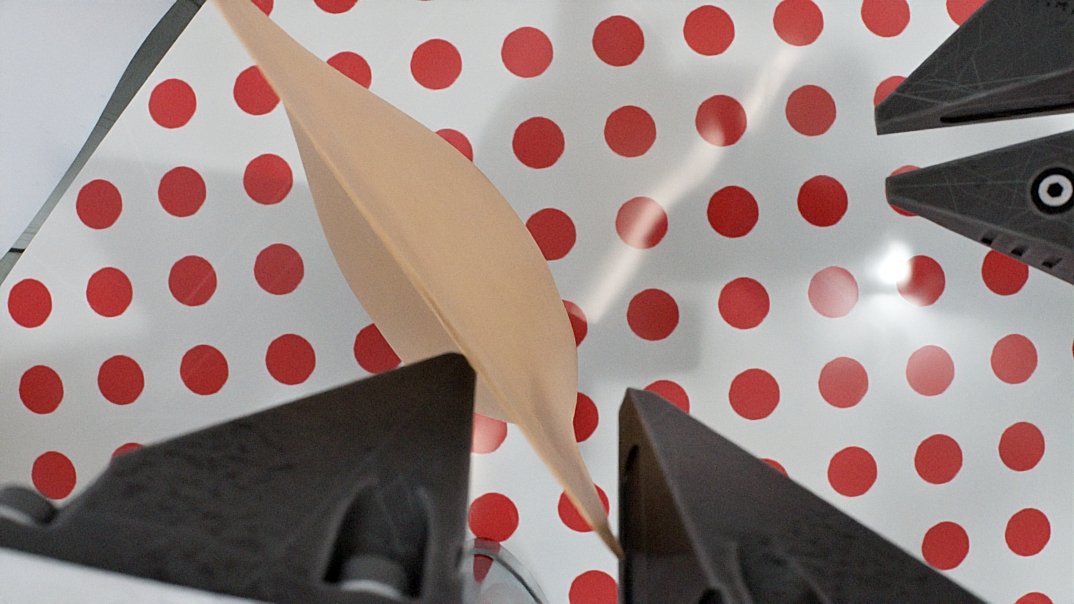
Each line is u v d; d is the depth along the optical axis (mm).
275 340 386
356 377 386
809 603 77
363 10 382
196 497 69
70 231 387
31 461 390
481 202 190
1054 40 144
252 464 76
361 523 74
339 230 176
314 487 75
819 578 79
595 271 383
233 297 386
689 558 81
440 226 154
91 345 388
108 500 65
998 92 150
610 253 383
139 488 68
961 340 381
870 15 378
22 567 53
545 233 383
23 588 52
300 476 76
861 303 382
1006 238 150
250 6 143
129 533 62
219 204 385
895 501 383
